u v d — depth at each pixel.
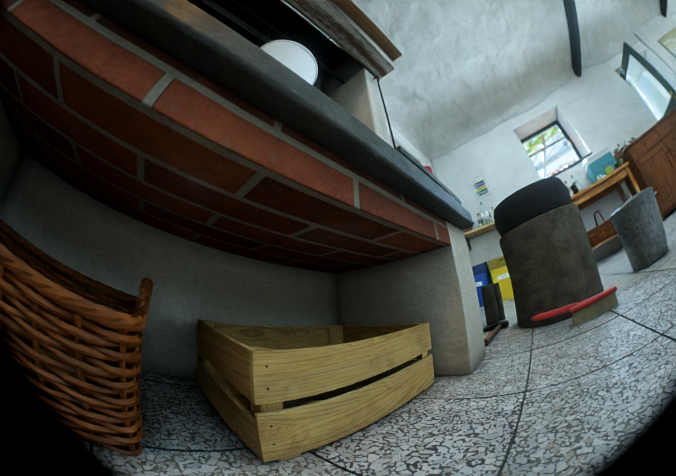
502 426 0.097
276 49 0.273
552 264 0.517
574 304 0.337
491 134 2.928
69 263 0.159
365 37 1.164
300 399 0.194
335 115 0.273
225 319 0.393
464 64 2.587
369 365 0.245
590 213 1.559
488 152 2.864
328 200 0.269
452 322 0.408
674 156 0.598
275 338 0.410
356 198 0.298
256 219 0.311
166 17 0.128
